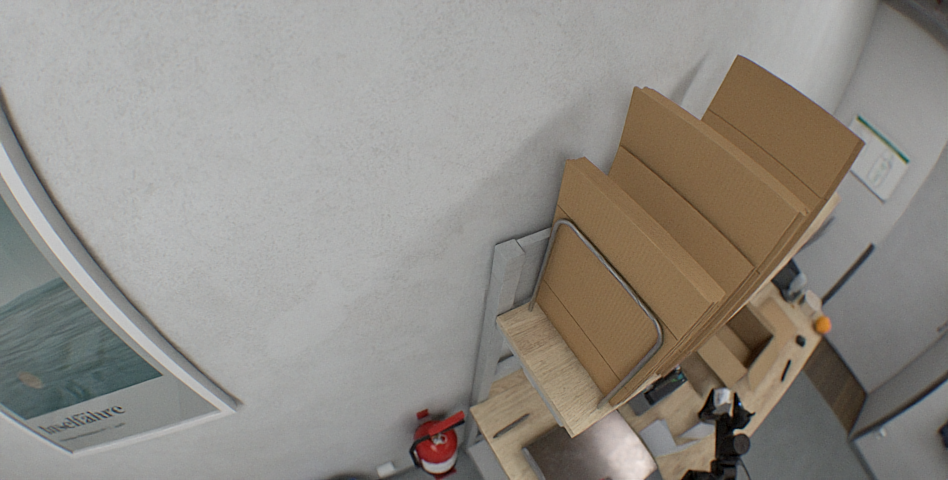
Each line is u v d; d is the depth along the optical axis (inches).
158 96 10.18
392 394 37.20
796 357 49.56
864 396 74.15
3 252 7.91
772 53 27.56
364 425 40.20
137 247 13.34
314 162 15.80
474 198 22.56
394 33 13.45
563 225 22.79
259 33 10.88
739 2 20.48
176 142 11.73
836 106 55.76
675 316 16.19
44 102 7.16
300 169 15.66
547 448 39.75
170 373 18.39
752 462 67.35
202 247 15.45
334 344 26.11
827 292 71.47
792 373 47.54
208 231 15.10
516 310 30.10
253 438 30.73
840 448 64.60
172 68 9.87
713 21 20.85
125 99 9.42
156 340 16.35
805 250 76.09
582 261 22.25
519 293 30.36
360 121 15.55
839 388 77.73
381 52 13.78
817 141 17.71
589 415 24.30
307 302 21.73
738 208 15.54
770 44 26.29
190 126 11.68
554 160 23.60
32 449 15.10
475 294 30.56
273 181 15.34
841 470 59.99
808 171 18.59
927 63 30.44
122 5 7.28
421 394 40.86
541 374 26.42
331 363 27.69
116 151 10.33
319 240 18.99
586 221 20.44
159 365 17.48
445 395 44.80
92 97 8.49
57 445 15.65
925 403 40.98
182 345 18.63
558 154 23.37
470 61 15.96
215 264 16.47
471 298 30.71
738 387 46.70
